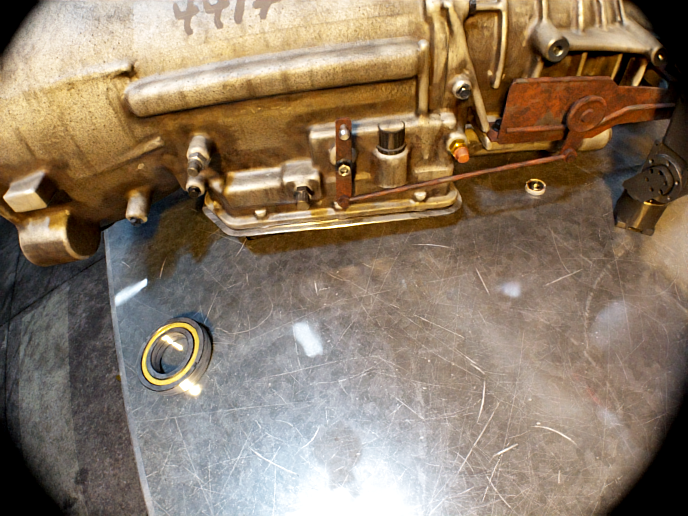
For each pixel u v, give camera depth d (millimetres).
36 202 360
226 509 336
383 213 482
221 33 344
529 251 453
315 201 473
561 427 317
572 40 334
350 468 341
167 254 613
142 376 438
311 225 491
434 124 397
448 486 310
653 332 346
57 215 423
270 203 468
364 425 365
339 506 320
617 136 550
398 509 307
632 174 491
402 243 510
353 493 325
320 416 381
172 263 594
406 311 439
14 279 2203
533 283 423
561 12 341
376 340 424
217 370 445
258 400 408
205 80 349
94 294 1896
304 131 418
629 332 354
